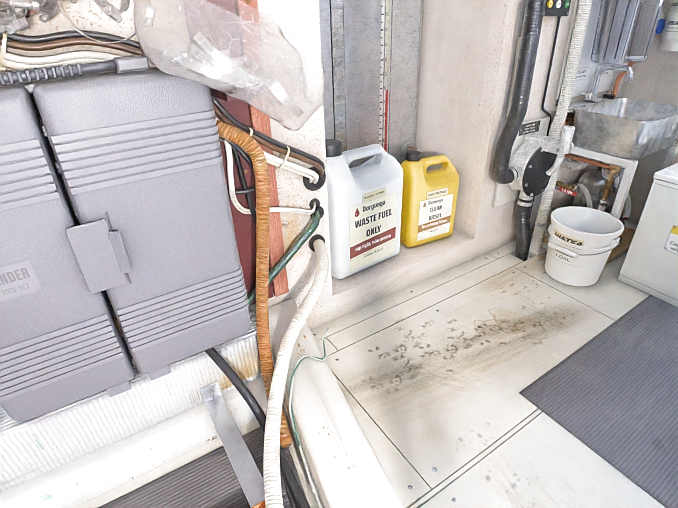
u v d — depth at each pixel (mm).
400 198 1134
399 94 1301
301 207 908
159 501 695
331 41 1102
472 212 1296
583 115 1202
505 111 1145
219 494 705
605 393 861
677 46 1204
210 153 607
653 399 840
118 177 553
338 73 1152
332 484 591
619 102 1363
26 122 471
